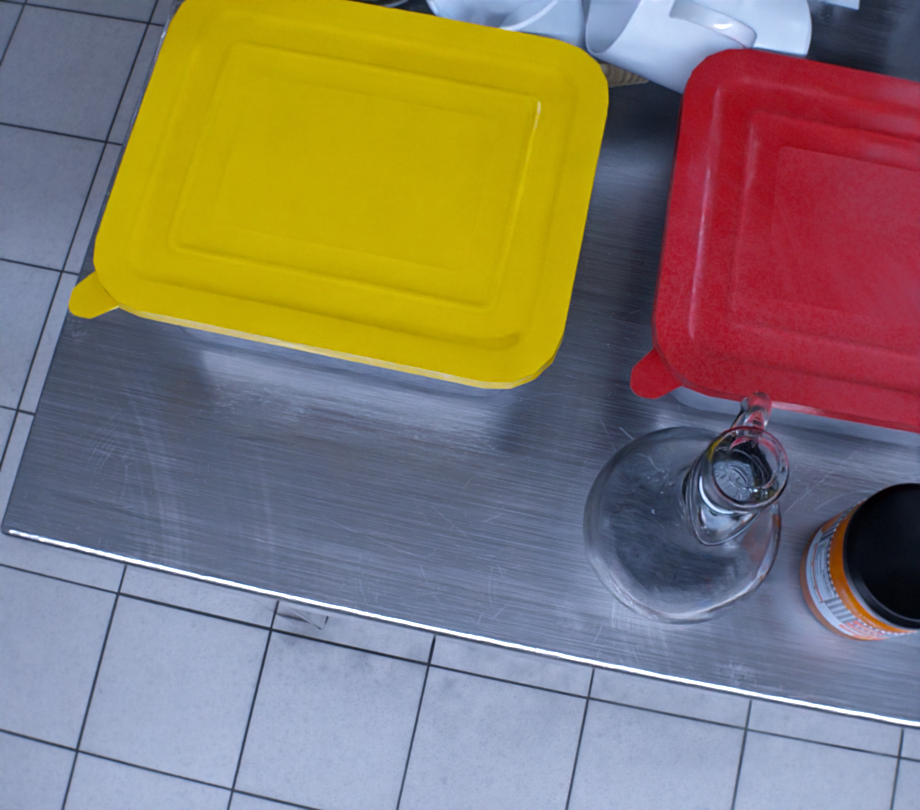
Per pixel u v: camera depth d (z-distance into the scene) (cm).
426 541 57.2
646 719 140.2
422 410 59.0
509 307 51.2
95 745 137.7
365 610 56.2
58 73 162.2
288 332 50.3
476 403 59.1
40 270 154.0
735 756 139.2
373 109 53.6
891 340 51.2
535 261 51.7
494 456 58.4
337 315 50.9
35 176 157.8
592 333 60.3
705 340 51.0
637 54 57.1
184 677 140.3
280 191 52.4
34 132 159.6
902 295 51.7
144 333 59.7
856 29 65.7
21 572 143.2
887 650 56.2
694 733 139.8
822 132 53.9
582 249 61.5
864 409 49.9
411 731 139.2
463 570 56.9
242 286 51.2
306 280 51.3
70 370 59.1
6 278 153.6
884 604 48.9
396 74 54.0
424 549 57.1
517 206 52.3
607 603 56.6
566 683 141.2
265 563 56.7
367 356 50.1
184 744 138.1
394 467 58.1
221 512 57.3
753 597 56.8
